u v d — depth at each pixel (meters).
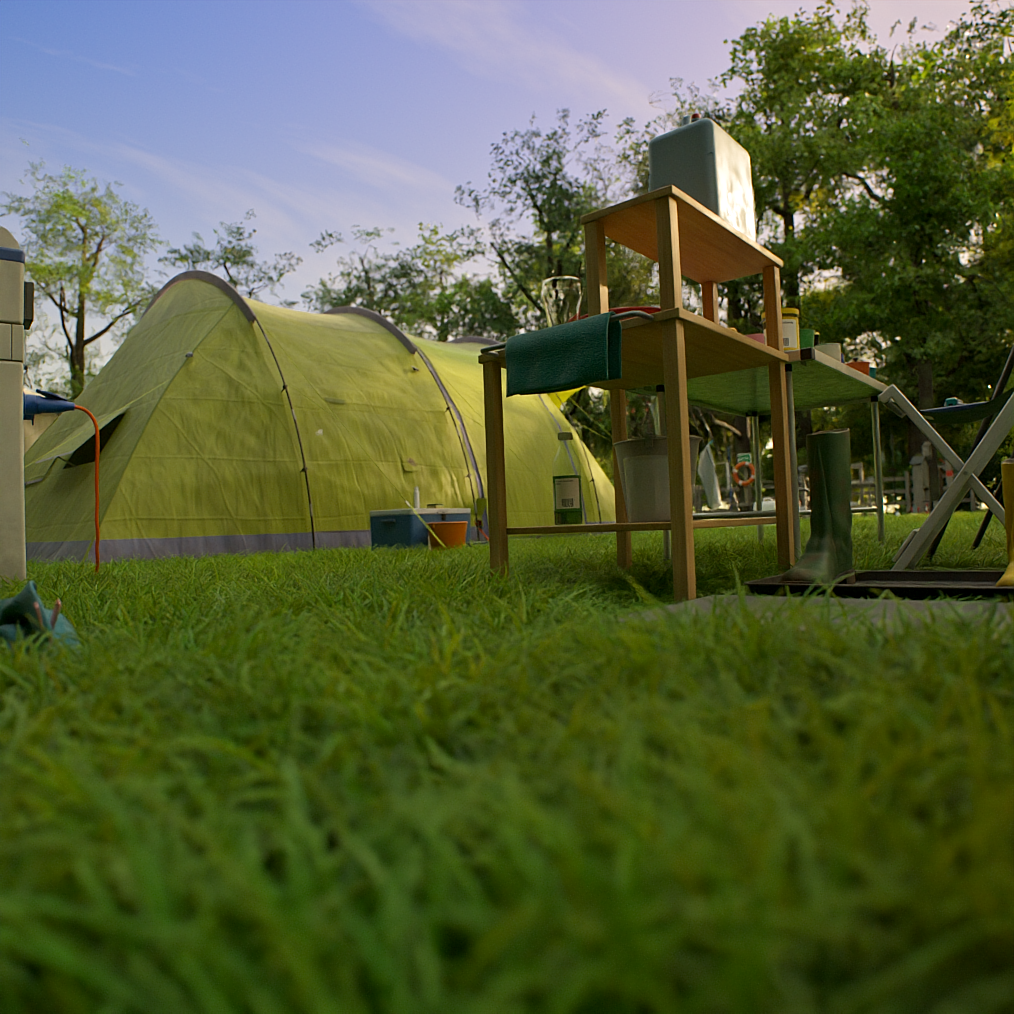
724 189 1.641
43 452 5.067
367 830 0.273
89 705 0.456
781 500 1.795
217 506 3.935
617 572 1.903
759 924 0.173
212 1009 0.185
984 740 0.327
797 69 21.584
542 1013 0.187
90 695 0.558
